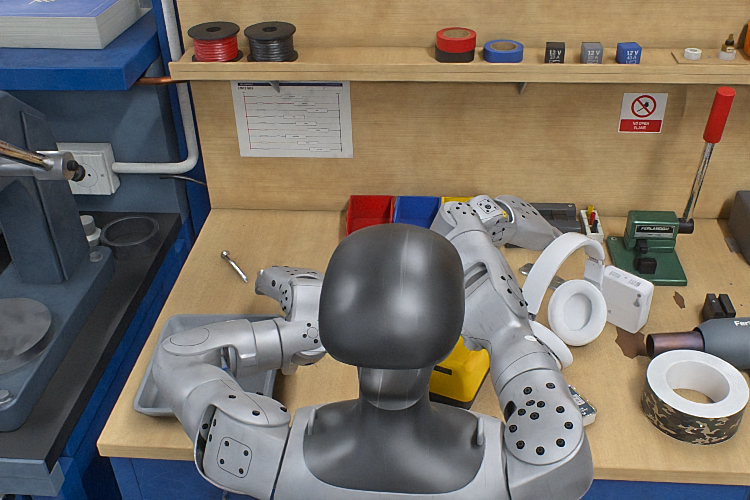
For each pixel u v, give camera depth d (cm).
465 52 116.6
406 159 135.9
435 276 55.8
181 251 154.6
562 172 134.9
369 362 54.9
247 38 125.9
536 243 101.3
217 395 72.6
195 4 123.4
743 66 111.0
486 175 136.4
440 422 66.2
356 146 135.2
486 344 80.9
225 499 98.4
